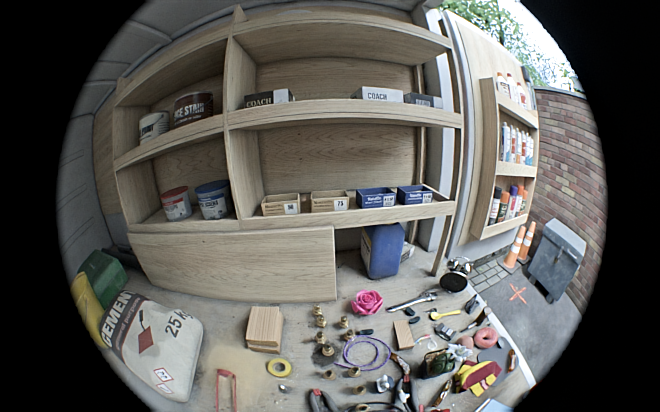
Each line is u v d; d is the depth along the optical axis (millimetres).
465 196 699
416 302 545
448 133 624
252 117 390
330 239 511
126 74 311
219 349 361
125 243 747
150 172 601
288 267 532
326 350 375
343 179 769
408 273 705
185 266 502
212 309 516
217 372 253
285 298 582
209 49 311
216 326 447
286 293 573
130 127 392
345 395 266
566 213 622
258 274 533
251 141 588
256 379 293
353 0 450
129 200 445
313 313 526
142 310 268
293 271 540
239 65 394
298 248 511
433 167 735
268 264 522
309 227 506
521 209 723
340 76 615
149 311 280
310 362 373
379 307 517
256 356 370
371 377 315
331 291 587
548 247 706
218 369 263
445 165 672
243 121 390
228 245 487
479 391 138
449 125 442
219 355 339
